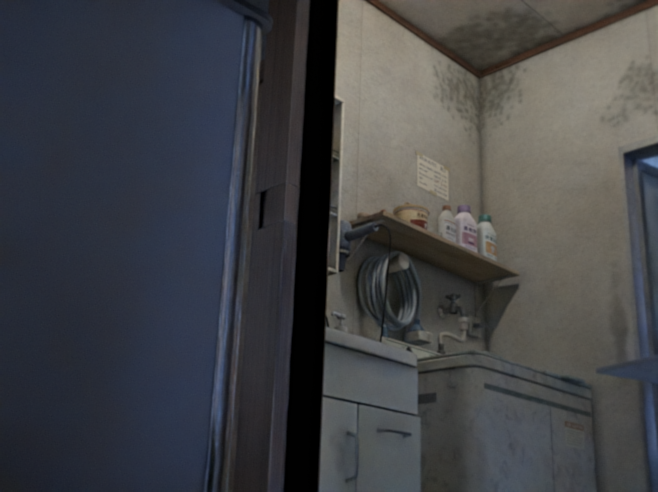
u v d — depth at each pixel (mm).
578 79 3624
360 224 3049
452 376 2695
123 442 834
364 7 3478
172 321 905
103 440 820
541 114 3712
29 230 812
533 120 3734
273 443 1500
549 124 3668
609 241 3317
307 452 1581
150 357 877
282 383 1545
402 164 3440
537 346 3418
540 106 3727
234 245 981
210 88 1015
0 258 786
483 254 3503
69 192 851
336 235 2855
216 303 952
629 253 3244
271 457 1490
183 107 979
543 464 2804
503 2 3516
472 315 3573
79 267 841
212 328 941
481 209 3798
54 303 814
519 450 2720
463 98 3886
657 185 3463
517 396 2775
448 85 3817
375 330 3105
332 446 2140
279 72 1779
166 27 987
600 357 3214
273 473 1486
